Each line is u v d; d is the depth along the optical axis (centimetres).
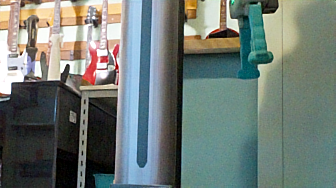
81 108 371.6
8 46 636.6
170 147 138.9
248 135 225.5
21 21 660.4
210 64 234.0
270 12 124.0
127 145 139.5
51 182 346.6
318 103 213.9
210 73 233.4
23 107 359.3
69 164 407.1
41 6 658.5
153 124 139.1
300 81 216.9
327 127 211.7
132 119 140.2
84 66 632.6
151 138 138.6
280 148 214.9
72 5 648.4
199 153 229.4
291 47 219.8
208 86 232.8
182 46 152.0
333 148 210.0
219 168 226.4
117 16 629.7
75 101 377.8
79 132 382.0
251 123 225.9
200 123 231.2
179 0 146.6
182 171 230.0
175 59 143.1
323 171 209.6
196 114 232.2
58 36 366.5
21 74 615.7
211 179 226.5
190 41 230.6
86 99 371.7
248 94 228.1
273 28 222.8
